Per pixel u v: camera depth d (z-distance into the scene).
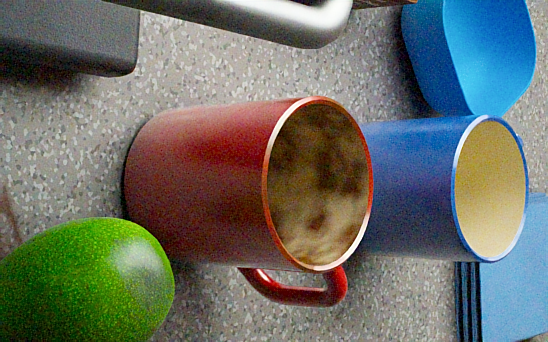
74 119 0.632
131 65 0.620
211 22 0.307
